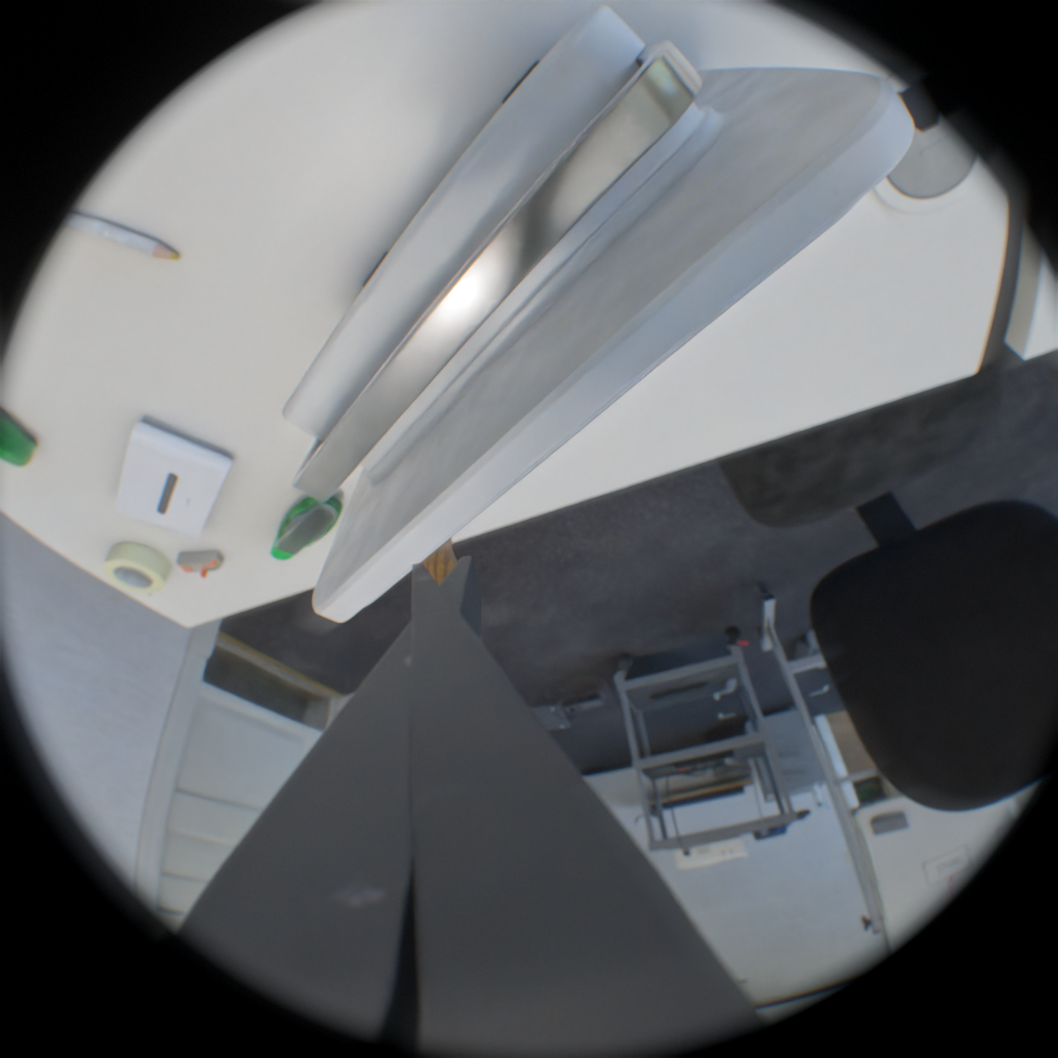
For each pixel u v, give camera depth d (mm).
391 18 169
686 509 1597
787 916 3169
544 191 106
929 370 342
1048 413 1416
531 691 2685
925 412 688
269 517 390
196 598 466
